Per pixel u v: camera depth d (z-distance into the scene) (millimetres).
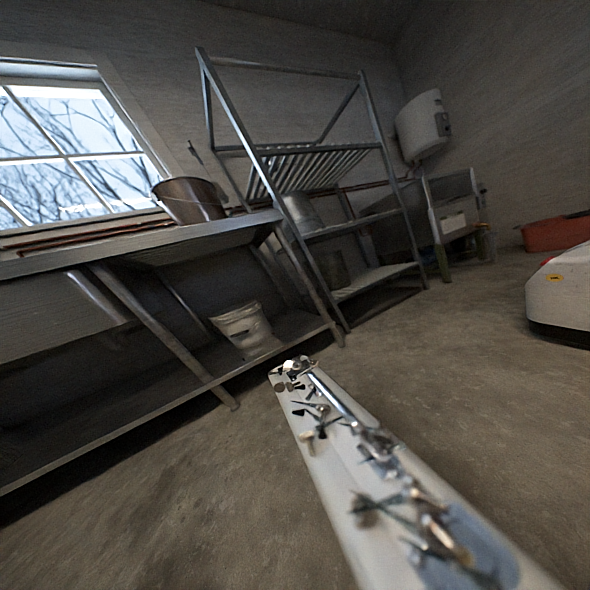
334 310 999
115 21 878
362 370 715
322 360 872
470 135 1520
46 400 923
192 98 1035
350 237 1613
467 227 1333
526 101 1239
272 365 978
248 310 852
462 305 954
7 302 458
